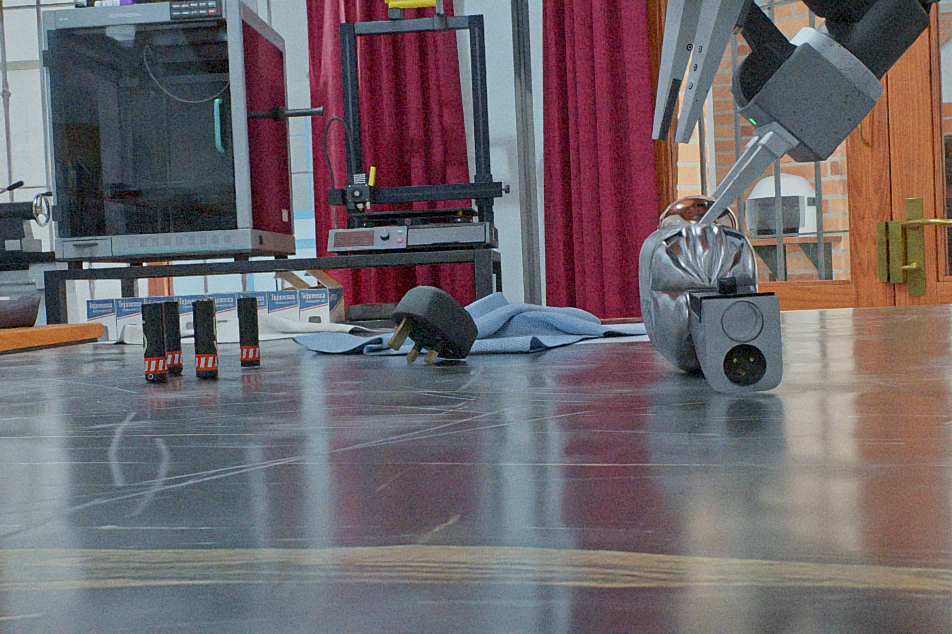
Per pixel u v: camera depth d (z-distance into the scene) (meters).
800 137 0.753
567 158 3.252
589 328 0.974
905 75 2.598
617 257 3.096
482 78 3.101
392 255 2.786
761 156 0.764
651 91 3.020
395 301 3.437
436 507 0.285
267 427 0.463
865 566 0.212
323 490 0.316
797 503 0.270
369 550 0.242
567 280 3.244
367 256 2.790
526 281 1.334
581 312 1.096
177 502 0.308
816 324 1.033
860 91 0.745
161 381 0.728
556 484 0.308
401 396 0.563
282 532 0.264
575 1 3.131
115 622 0.198
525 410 0.480
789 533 0.240
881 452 0.335
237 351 1.035
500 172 3.545
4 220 3.116
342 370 0.749
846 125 0.748
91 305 2.890
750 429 0.394
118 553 0.251
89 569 0.237
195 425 0.482
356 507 0.290
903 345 0.739
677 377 0.594
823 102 0.749
